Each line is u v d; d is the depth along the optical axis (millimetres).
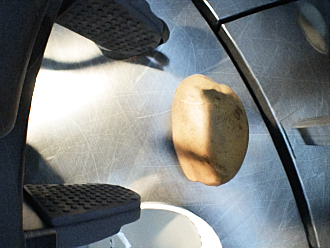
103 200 73
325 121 164
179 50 233
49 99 231
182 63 232
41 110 231
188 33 234
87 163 227
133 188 225
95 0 63
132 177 226
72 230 52
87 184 95
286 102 228
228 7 235
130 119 229
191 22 234
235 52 241
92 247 163
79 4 64
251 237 220
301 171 224
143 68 232
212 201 224
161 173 226
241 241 220
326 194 222
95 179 226
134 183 225
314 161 224
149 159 227
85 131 229
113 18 75
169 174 226
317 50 232
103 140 228
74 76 232
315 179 223
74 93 231
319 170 224
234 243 220
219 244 160
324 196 221
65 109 230
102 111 230
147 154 227
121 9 69
